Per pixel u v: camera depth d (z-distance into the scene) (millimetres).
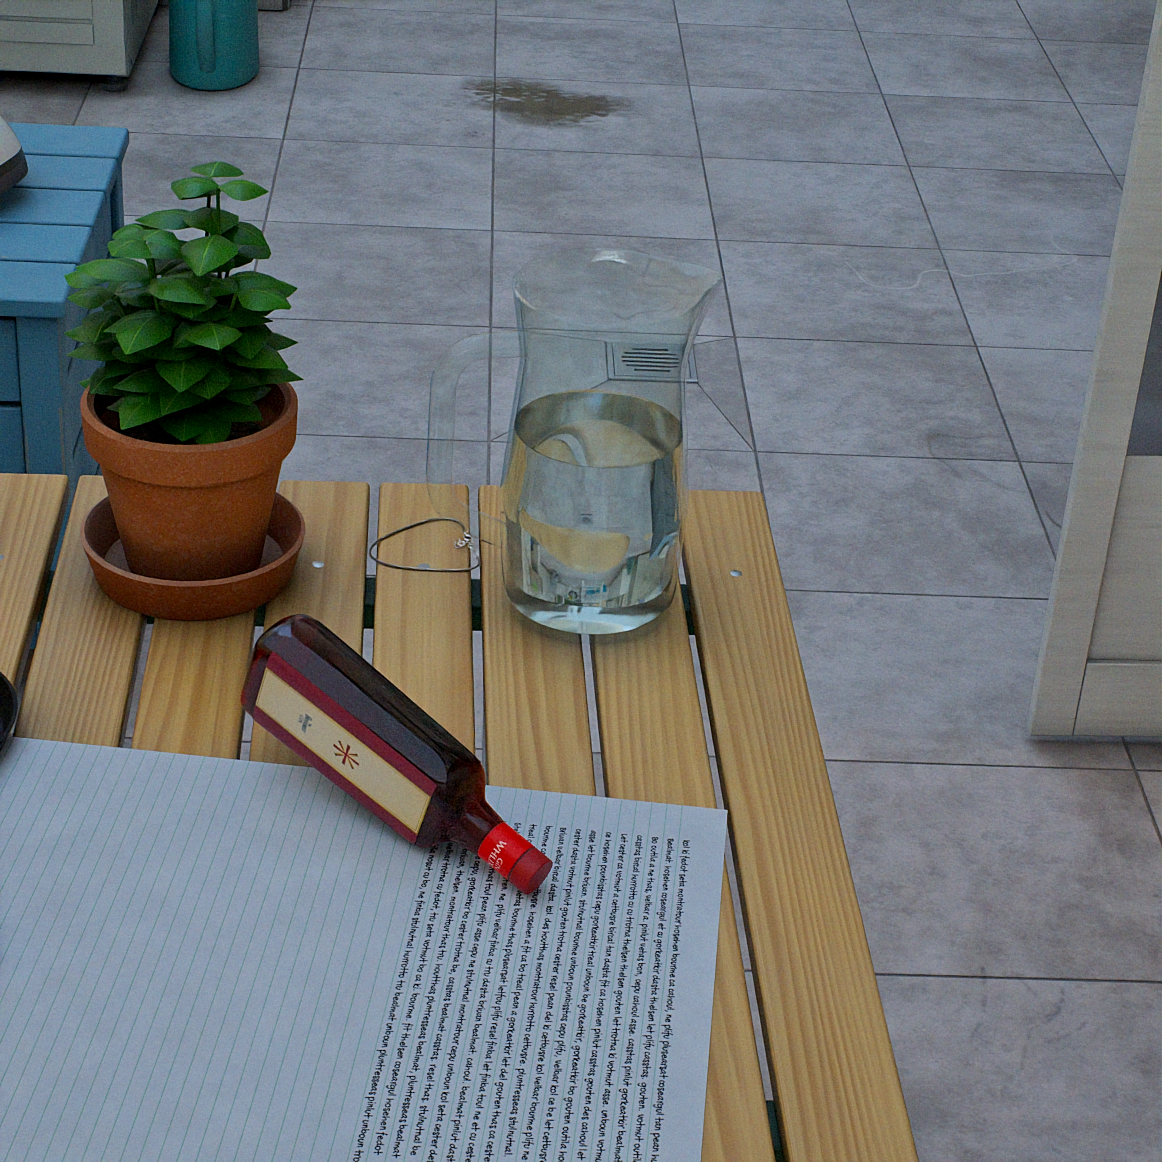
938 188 3888
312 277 3467
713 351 3331
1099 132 4147
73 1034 1046
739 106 4160
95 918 1113
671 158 3936
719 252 3626
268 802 1195
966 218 3787
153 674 1287
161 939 1103
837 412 3193
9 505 1430
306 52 4274
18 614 1329
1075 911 2322
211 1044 1046
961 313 3482
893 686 2640
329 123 3988
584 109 4104
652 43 4417
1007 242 3714
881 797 2463
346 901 1133
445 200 3735
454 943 1112
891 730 2567
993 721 2592
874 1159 1009
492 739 1252
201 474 1284
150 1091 1019
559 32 4441
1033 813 2454
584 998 1084
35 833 1164
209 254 1248
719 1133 1017
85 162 2568
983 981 2227
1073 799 2479
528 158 3902
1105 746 2564
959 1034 2164
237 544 1333
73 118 3943
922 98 4244
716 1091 1039
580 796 1214
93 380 1307
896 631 2737
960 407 3226
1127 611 2484
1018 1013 2192
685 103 4159
